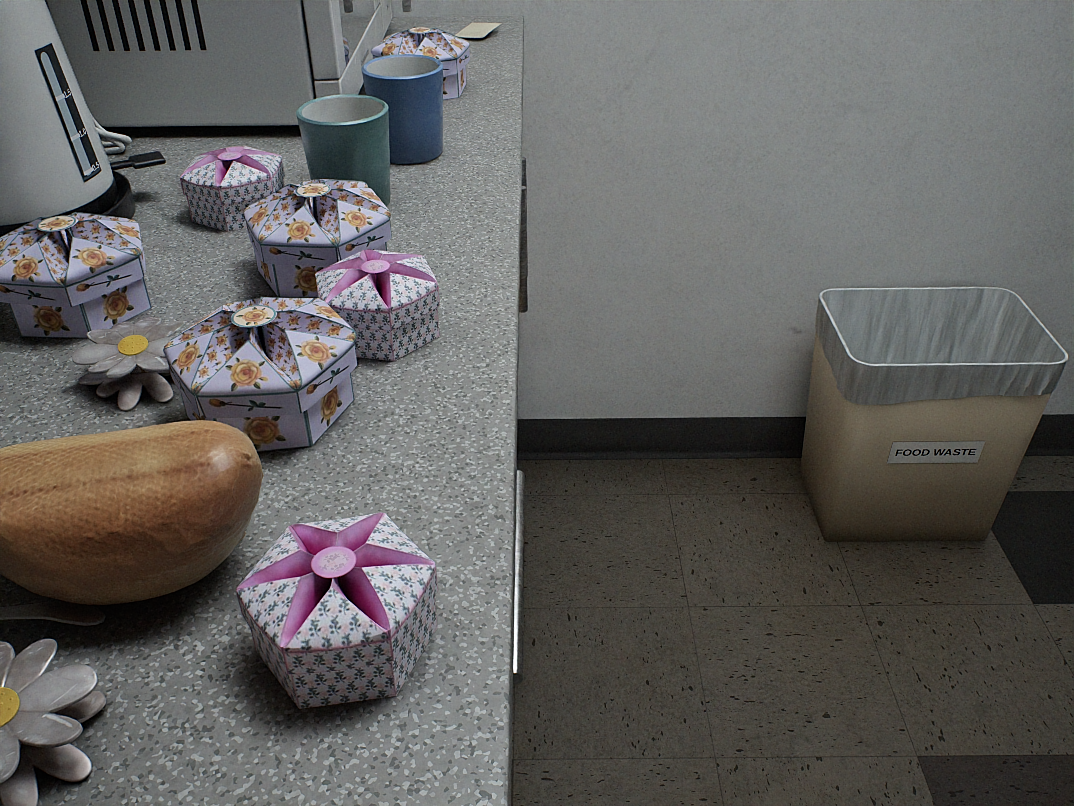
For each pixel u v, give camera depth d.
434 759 0.431
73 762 0.425
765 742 1.491
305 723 0.447
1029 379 1.599
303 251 0.745
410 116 0.971
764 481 1.999
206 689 0.463
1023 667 1.605
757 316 1.875
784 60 1.596
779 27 1.566
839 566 1.798
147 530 0.462
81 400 0.661
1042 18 1.560
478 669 0.472
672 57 1.593
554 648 1.645
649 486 1.989
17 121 0.785
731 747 1.485
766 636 1.663
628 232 1.772
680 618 1.697
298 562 0.462
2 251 0.709
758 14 1.555
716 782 1.436
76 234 0.733
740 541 1.854
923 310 1.813
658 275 1.823
